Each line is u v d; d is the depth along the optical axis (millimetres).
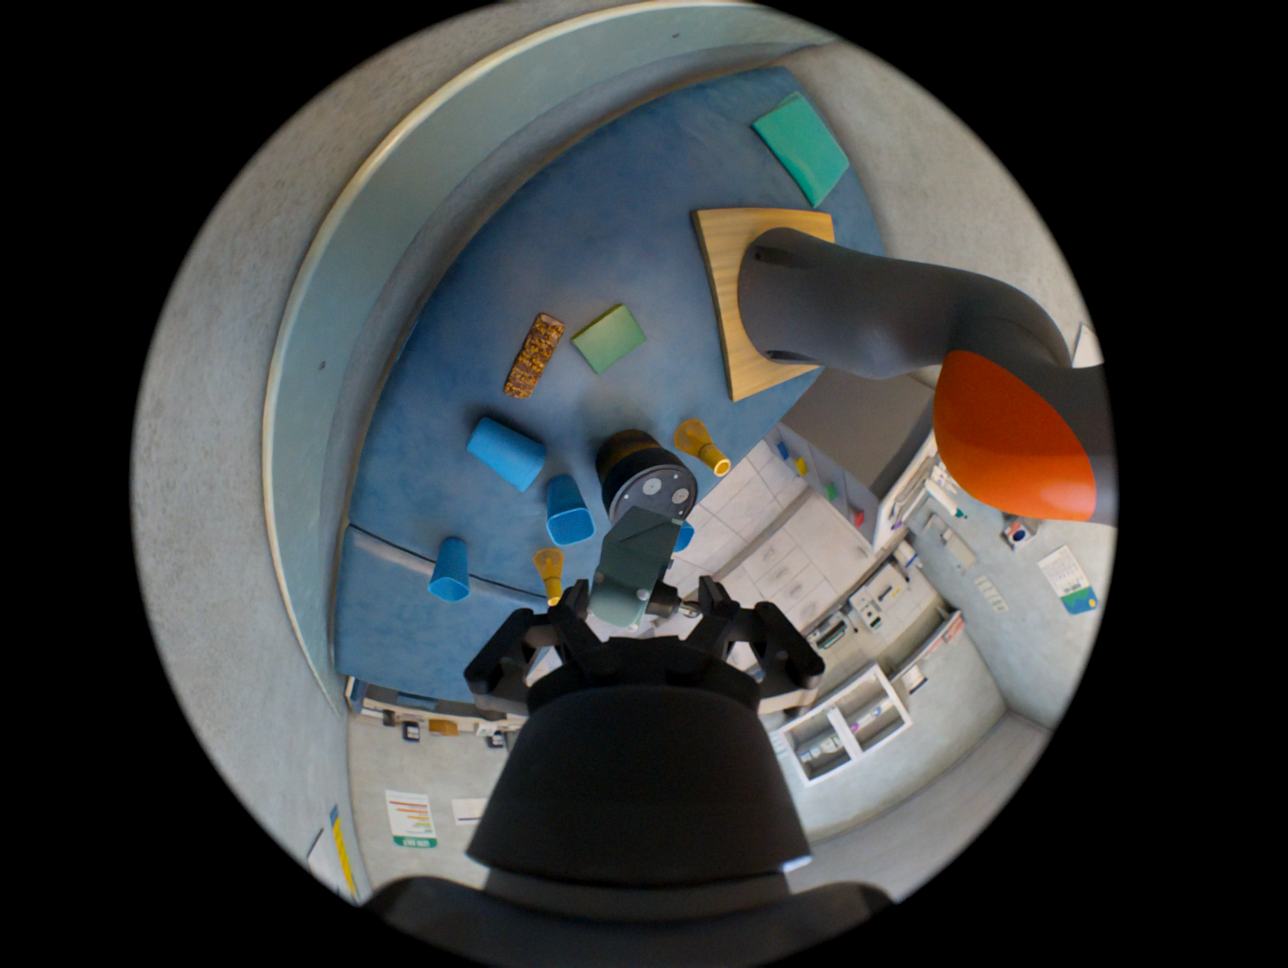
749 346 383
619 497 346
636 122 149
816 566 1693
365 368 230
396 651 478
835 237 291
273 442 88
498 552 501
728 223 255
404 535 406
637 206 235
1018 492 61
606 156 181
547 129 127
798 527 1920
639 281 301
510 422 366
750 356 394
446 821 647
